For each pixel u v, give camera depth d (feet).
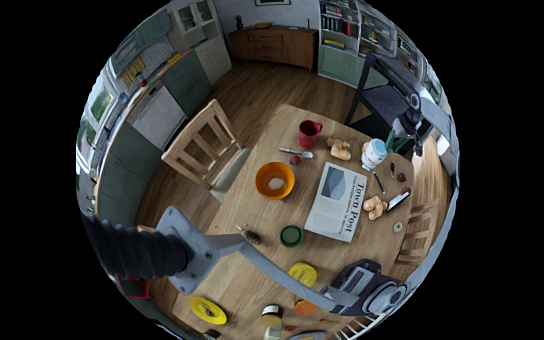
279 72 6.643
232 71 7.326
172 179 5.002
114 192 2.992
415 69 1.947
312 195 1.769
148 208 4.663
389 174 1.683
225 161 4.956
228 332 0.948
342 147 1.867
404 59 2.210
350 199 1.646
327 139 2.035
